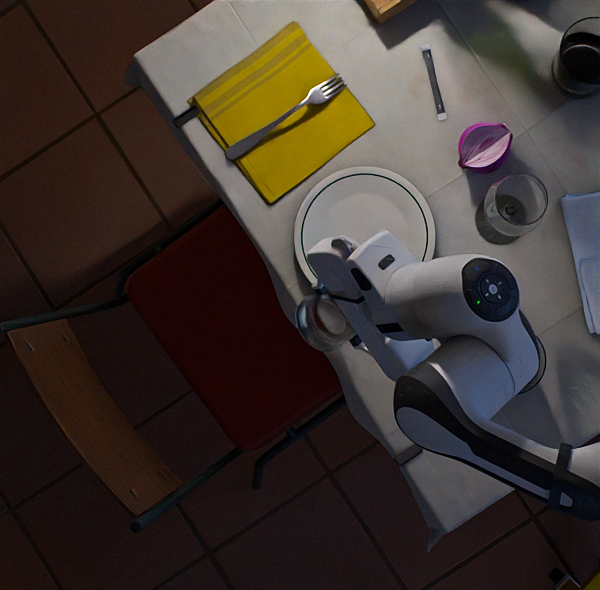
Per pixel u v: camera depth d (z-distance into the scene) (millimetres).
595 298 1568
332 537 2329
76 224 2398
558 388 1581
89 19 2423
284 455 2344
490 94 1610
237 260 1910
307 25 1631
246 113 1626
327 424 2344
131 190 2396
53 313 1713
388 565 2321
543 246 1593
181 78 1636
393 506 2327
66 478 2367
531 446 1156
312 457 2340
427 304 1221
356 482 2334
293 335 1897
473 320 1185
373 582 2319
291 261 1611
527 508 2313
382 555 2323
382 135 1615
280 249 1613
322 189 1598
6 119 2420
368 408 1593
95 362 2377
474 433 1173
